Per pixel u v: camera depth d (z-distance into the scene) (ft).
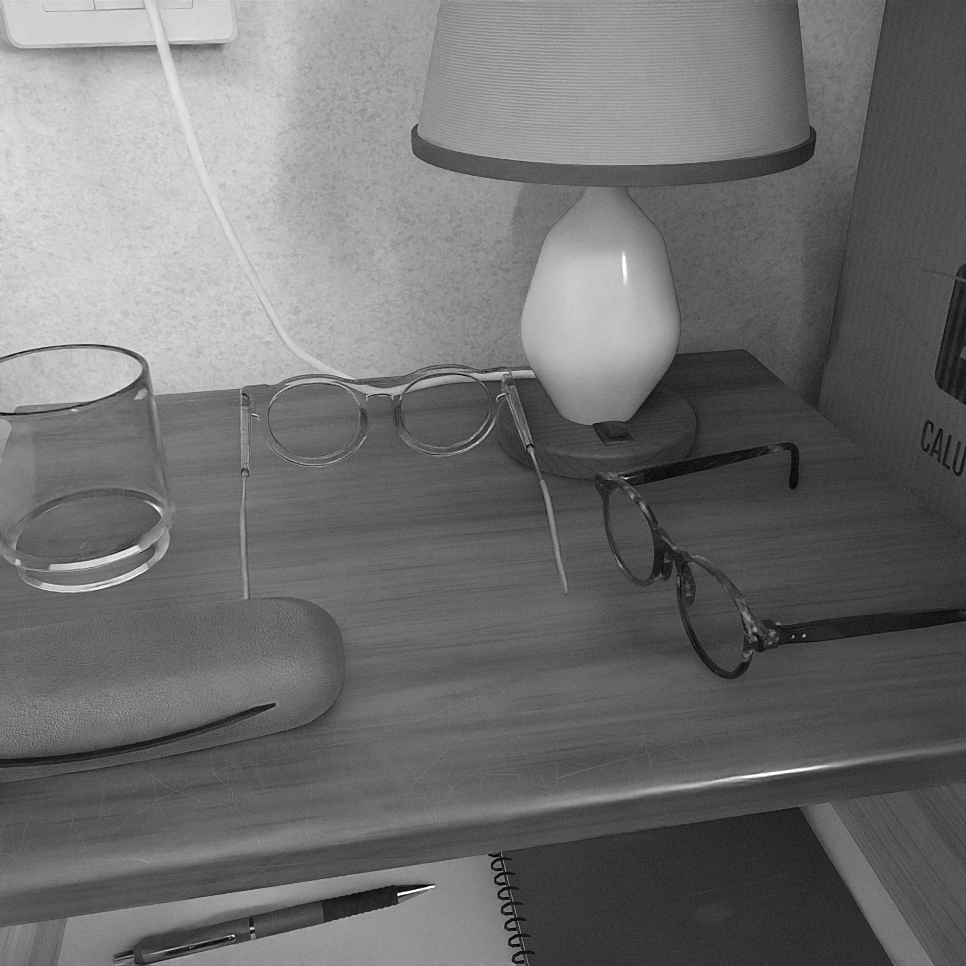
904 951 1.408
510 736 1.146
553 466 1.684
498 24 1.315
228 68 1.845
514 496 1.642
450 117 1.406
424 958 1.408
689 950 1.370
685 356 2.184
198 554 1.498
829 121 2.093
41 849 1.011
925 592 1.388
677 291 2.219
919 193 1.804
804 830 1.552
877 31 2.021
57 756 1.007
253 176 1.944
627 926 1.405
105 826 1.036
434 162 1.441
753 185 2.131
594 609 1.362
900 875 1.453
